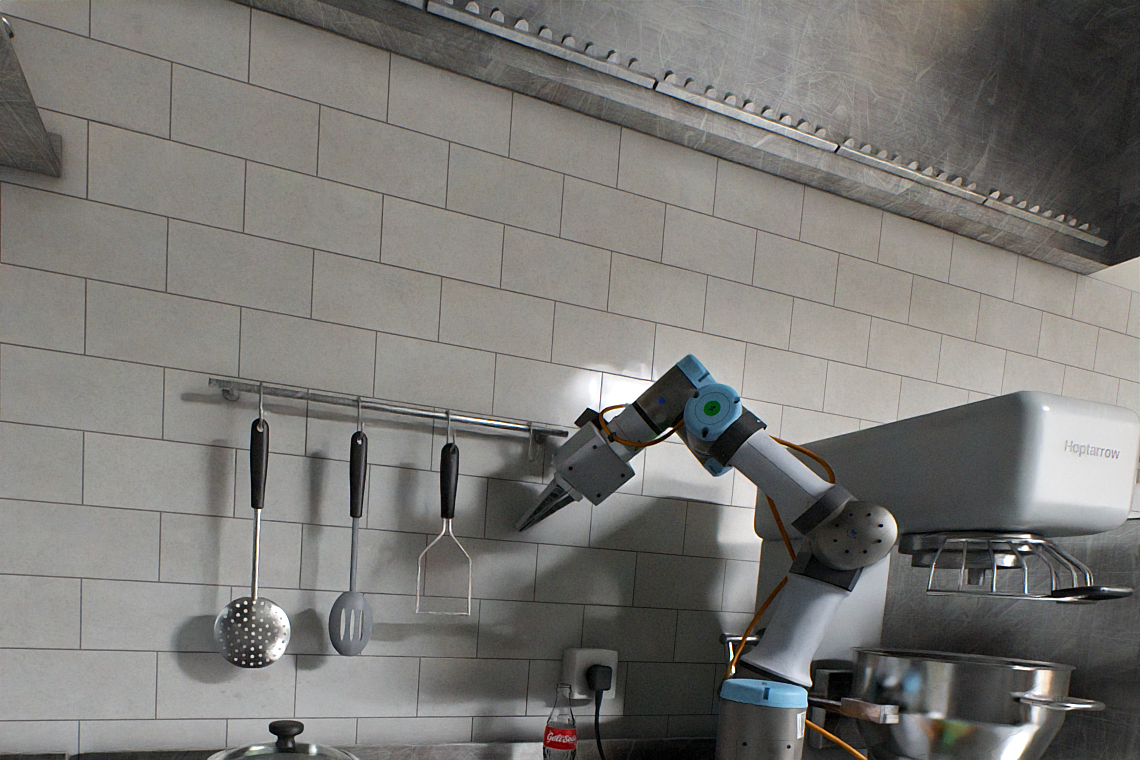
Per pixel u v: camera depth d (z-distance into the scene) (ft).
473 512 3.384
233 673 3.088
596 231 3.448
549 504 3.278
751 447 2.437
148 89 2.754
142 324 2.831
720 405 2.414
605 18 3.207
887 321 4.122
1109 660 2.795
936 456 2.478
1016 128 4.120
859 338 4.065
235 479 3.009
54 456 2.775
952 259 4.241
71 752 2.904
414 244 3.160
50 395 2.749
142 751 2.923
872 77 3.738
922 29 3.816
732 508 3.889
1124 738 2.741
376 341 3.148
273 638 2.916
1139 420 2.342
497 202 3.268
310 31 2.927
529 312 3.375
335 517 3.167
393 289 3.149
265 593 3.099
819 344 3.973
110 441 2.835
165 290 2.846
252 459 2.827
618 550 3.674
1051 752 2.978
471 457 3.352
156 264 2.826
